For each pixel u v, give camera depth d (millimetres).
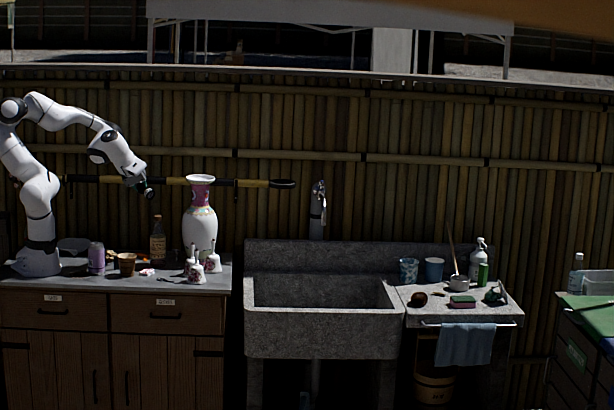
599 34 791
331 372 3965
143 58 23412
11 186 3621
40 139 3580
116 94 3559
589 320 3045
